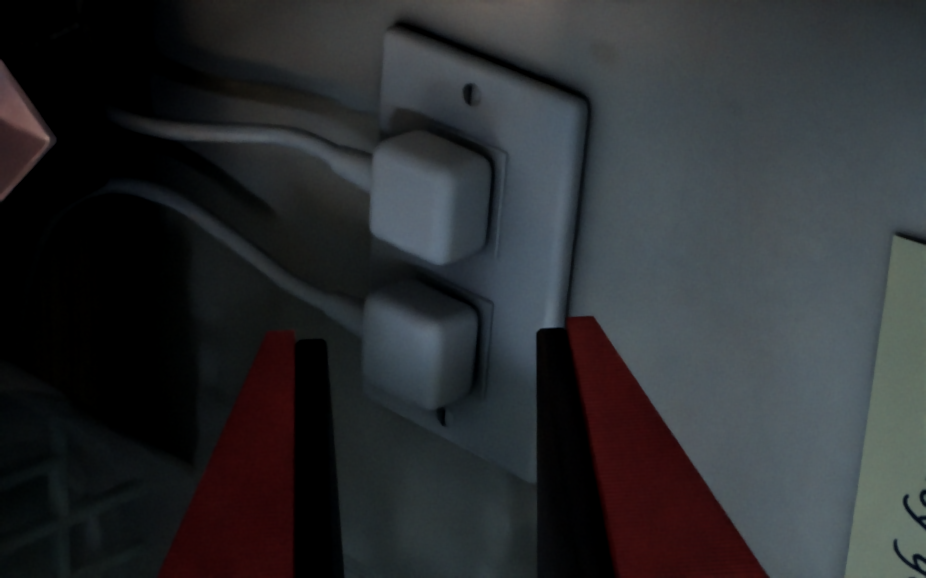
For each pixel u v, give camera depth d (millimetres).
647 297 583
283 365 132
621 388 130
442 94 594
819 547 576
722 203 554
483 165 583
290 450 124
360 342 666
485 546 663
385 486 684
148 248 718
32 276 682
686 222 564
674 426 594
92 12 663
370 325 612
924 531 548
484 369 621
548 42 573
